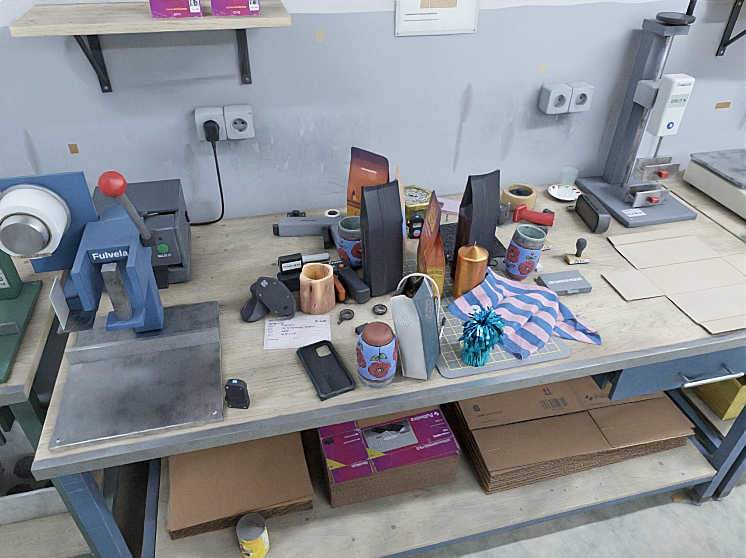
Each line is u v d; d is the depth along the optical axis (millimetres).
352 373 1148
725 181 1715
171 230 1289
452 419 1862
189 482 1593
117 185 789
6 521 1536
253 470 1628
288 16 1169
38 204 944
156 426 1014
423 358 1088
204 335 1176
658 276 1440
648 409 1783
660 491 1707
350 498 1605
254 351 1195
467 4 1454
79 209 1022
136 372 1121
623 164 1785
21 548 1495
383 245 1272
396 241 1285
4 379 1106
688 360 1321
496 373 1154
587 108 1670
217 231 1586
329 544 1517
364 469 1552
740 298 1367
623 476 1704
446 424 1683
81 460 969
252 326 1260
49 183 982
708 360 1343
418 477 1625
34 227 928
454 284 1329
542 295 1326
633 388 1333
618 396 1337
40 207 941
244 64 1363
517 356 1187
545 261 1490
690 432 1713
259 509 1533
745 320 1294
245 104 1462
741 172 1713
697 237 1602
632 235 1589
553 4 1515
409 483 1629
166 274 1331
